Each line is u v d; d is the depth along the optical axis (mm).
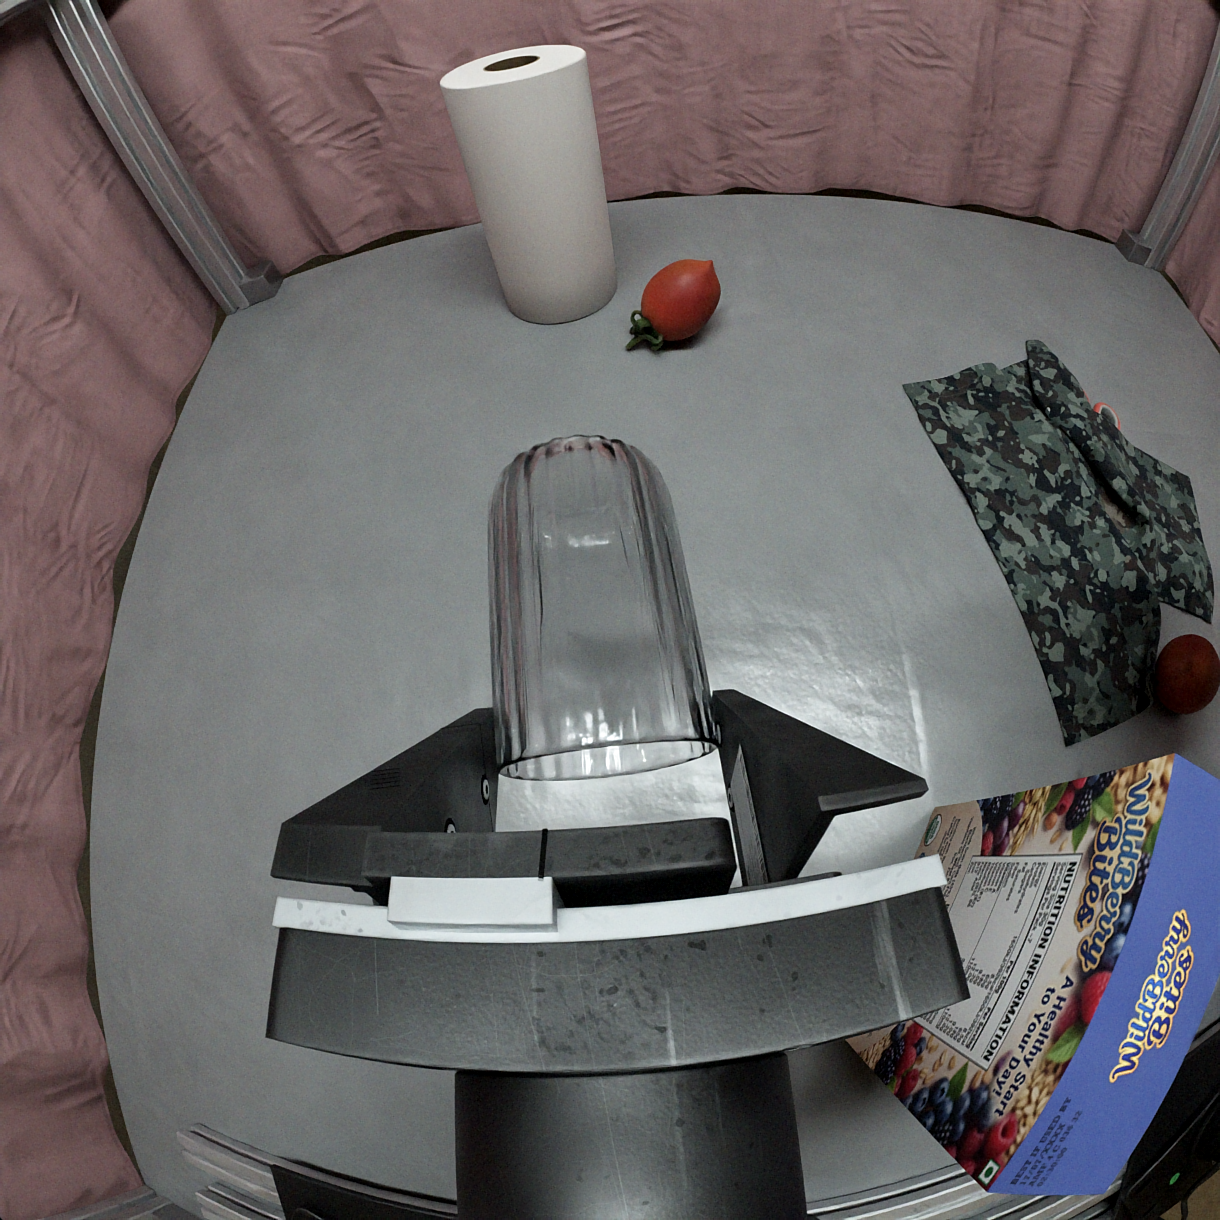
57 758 333
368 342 495
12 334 265
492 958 67
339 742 349
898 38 339
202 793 343
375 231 566
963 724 314
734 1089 59
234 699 368
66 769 339
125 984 283
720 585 365
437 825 108
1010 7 256
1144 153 354
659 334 427
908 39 336
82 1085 214
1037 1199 159
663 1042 58
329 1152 236
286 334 524
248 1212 189
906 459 388
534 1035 59
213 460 464
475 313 490
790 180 520
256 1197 211
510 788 330
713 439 408
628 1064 56
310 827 81
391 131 439
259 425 472
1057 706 307
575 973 65
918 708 322
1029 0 238
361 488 425
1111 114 324
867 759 96
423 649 368
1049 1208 142
